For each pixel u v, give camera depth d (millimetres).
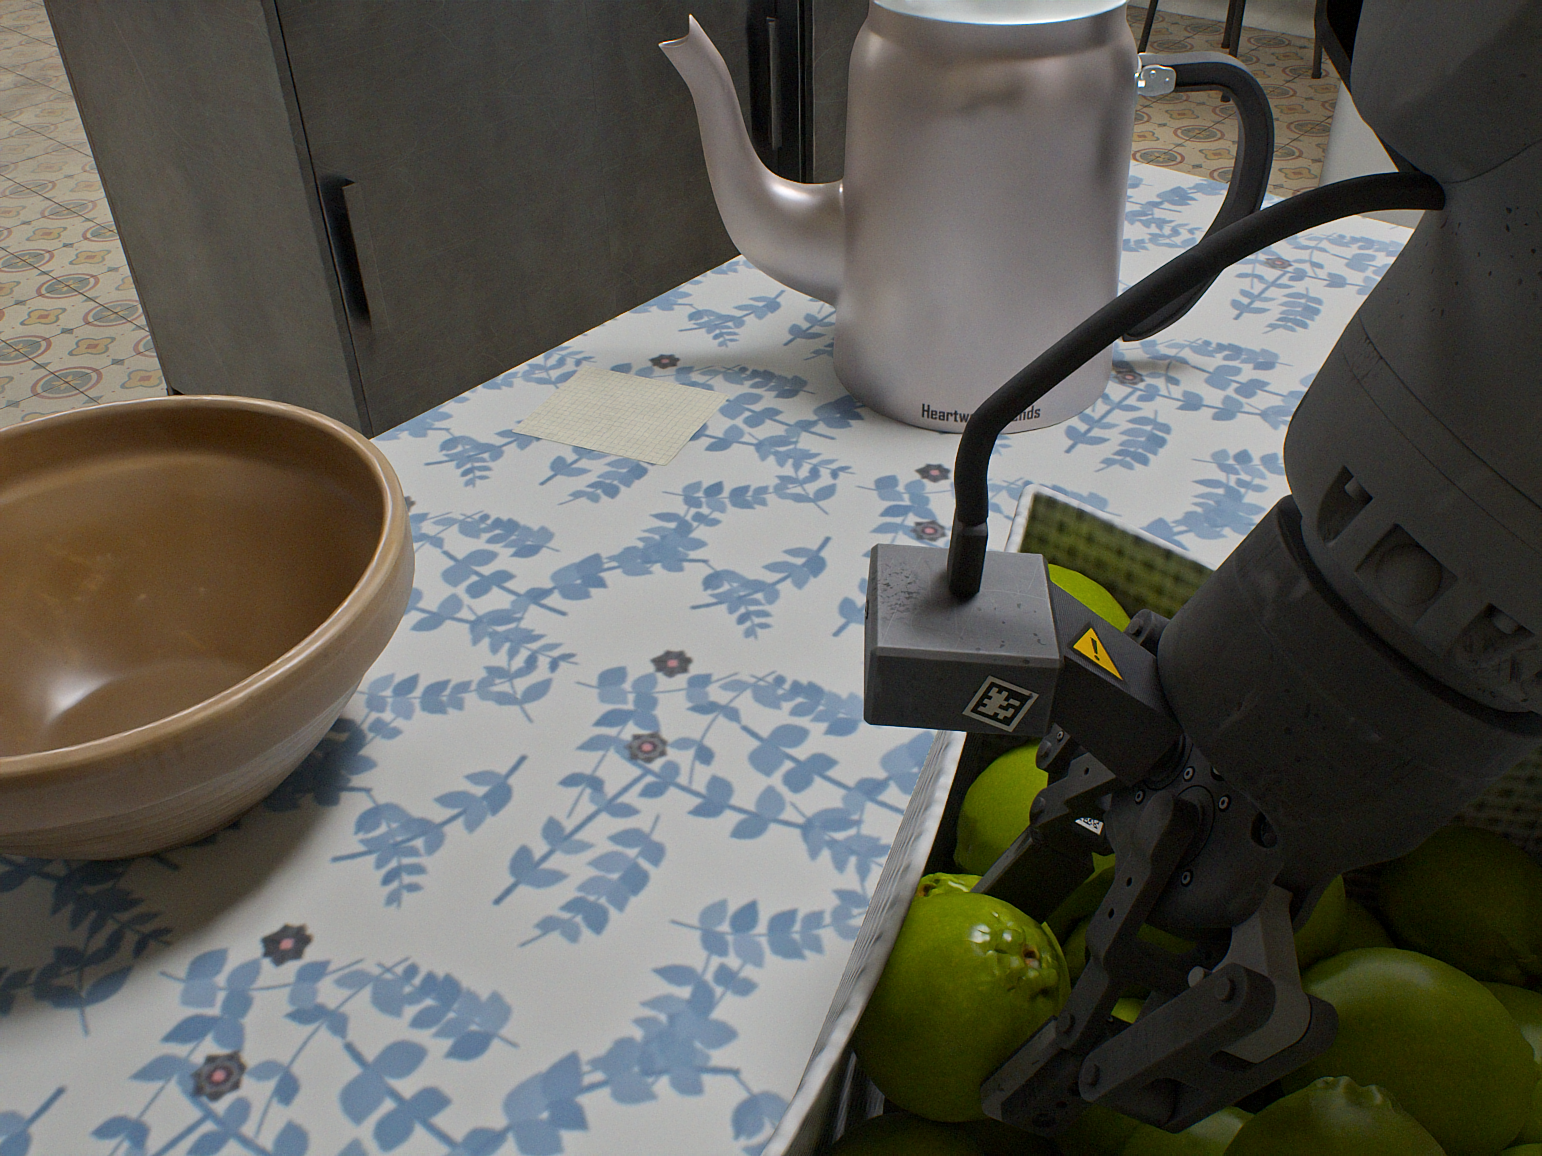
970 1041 371
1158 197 1247
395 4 1646
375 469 678
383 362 1831
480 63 1767
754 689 733
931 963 378
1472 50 223
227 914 622
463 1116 539
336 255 1716
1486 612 262
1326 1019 296
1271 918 310
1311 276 1111
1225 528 838
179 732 536
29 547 728
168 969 599
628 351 1039
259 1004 583
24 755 523
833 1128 445
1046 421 933
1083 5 804
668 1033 567
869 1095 508
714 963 594
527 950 602
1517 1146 404
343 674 591
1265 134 892
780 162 2343
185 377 2165
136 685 734
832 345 1038
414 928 613
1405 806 296
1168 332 1041
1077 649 313
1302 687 292
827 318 1074
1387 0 248
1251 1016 291
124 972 598
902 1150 386
